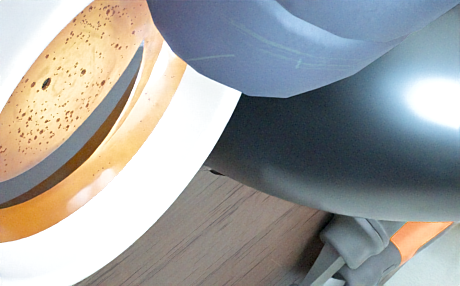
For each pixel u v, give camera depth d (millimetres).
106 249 207
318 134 267
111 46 197
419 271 611
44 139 197
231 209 389
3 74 156
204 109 212
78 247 205
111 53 198
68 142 204
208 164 306
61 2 158
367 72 254
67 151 205
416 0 72
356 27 73
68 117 199
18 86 183
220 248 400
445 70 251
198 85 211
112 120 211
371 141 264
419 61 251
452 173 267
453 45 249
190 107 213
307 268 482
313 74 80
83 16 186
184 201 359
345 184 278
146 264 363
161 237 360
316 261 458
